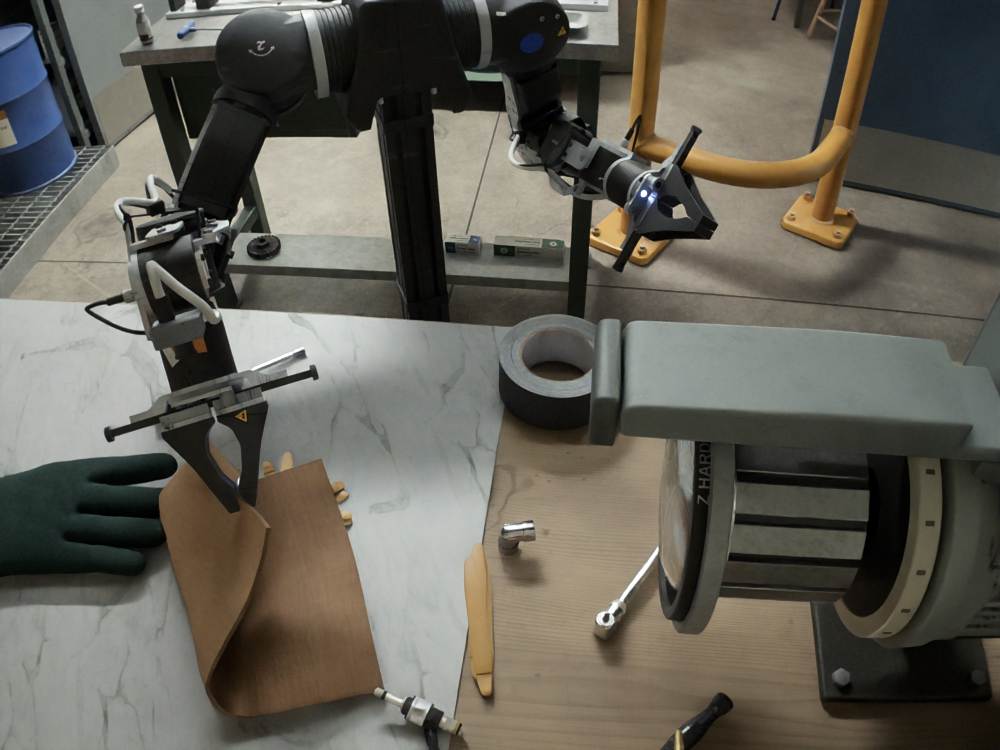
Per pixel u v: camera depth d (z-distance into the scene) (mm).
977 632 478
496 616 637
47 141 2661
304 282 2395
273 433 780
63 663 597
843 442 396
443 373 835
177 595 648
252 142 769
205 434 579
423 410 798
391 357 854
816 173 2117
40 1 2549
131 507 681
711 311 2255
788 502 438
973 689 551
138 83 3184
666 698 581
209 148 753
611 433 418
